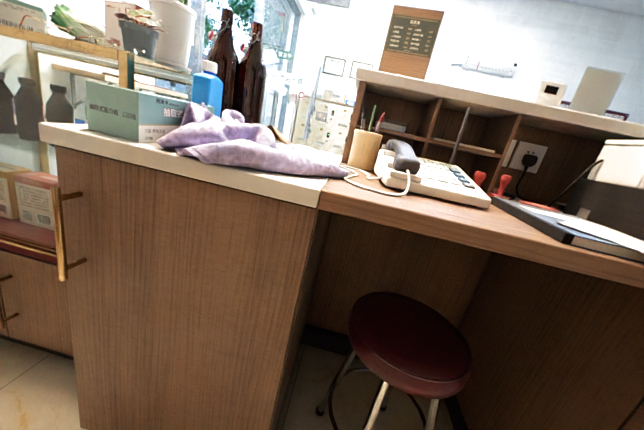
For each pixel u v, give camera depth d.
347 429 0.846
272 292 0.457
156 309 0.502
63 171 0.447
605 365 0.504
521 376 0.691
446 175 0.549
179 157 0.391
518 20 4.435
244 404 0.539
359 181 0.513
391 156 0.607
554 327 0.631
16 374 0.796
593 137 0.773
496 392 0.764
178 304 0.492
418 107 0.853
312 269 0.652
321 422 0.849
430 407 0.661
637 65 4.387
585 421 0.515
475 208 0.500
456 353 0.609
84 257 0.490
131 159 0.402
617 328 0.500
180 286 0.480
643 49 4.320
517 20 4.437
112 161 0.429
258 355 0.499
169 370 0.542
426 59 0.814
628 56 4.371
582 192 0.671
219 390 0.538
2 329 0.799
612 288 0.525
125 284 0.495
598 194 0.627
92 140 0.402
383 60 0.842
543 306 0.676
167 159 0.394
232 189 0.415
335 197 0.376
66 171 0.446
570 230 0.395
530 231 0.406
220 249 0.447
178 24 0.764
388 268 1.019
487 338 0.860
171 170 0.398
